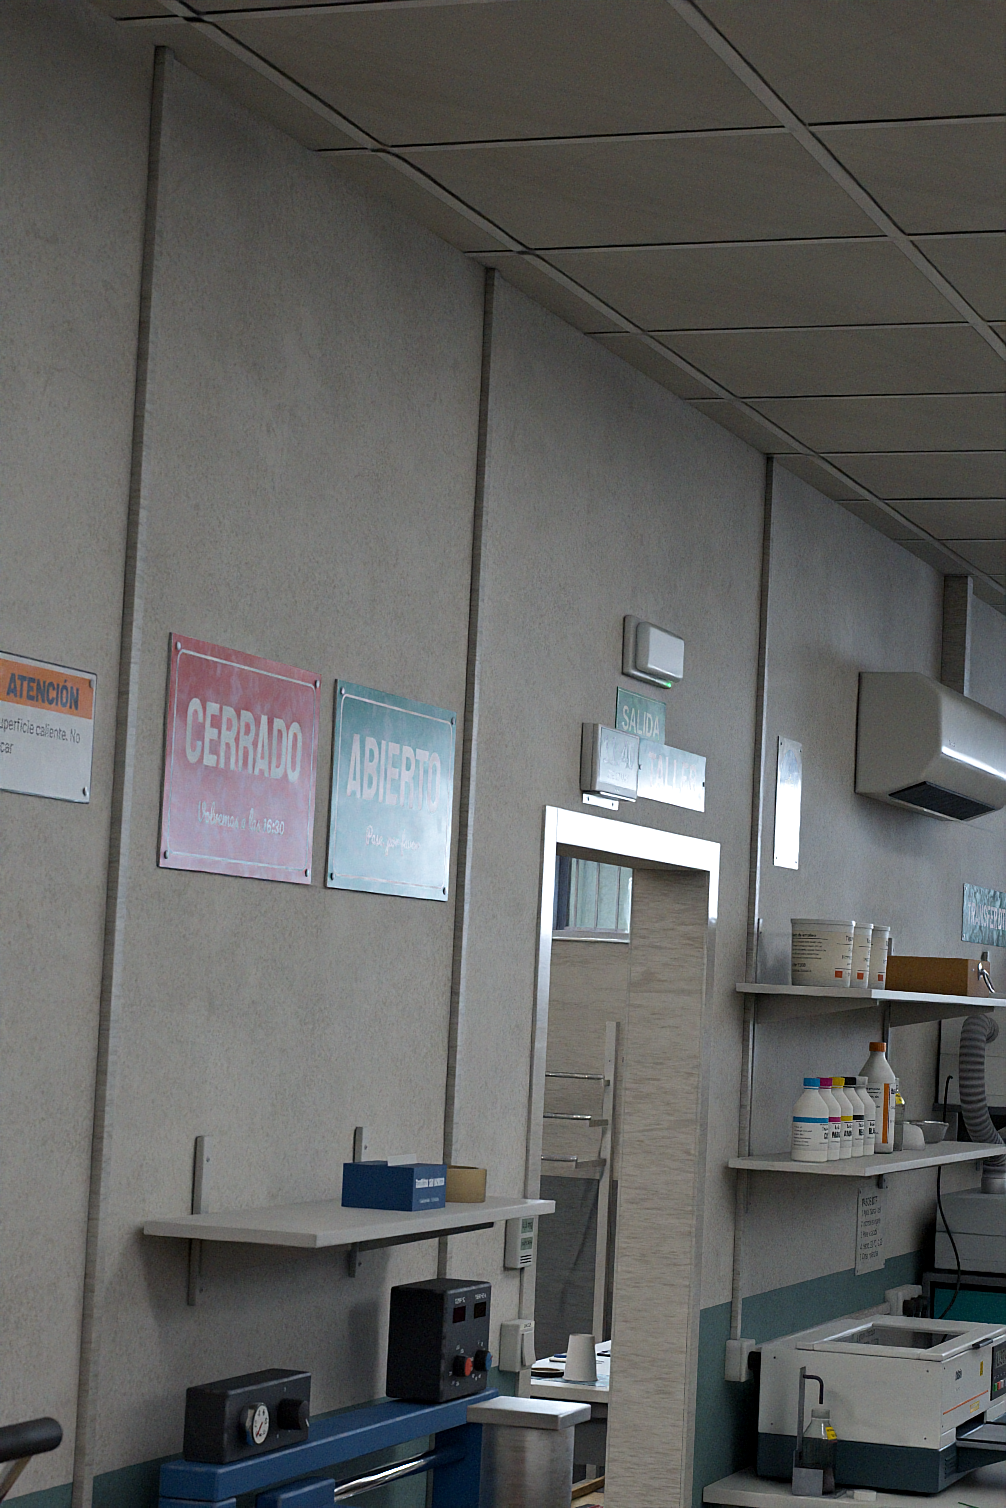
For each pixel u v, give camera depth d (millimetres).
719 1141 6438
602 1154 11928
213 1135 4169
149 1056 3987
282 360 4332
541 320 5327
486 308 5065
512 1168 5269
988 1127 8179
